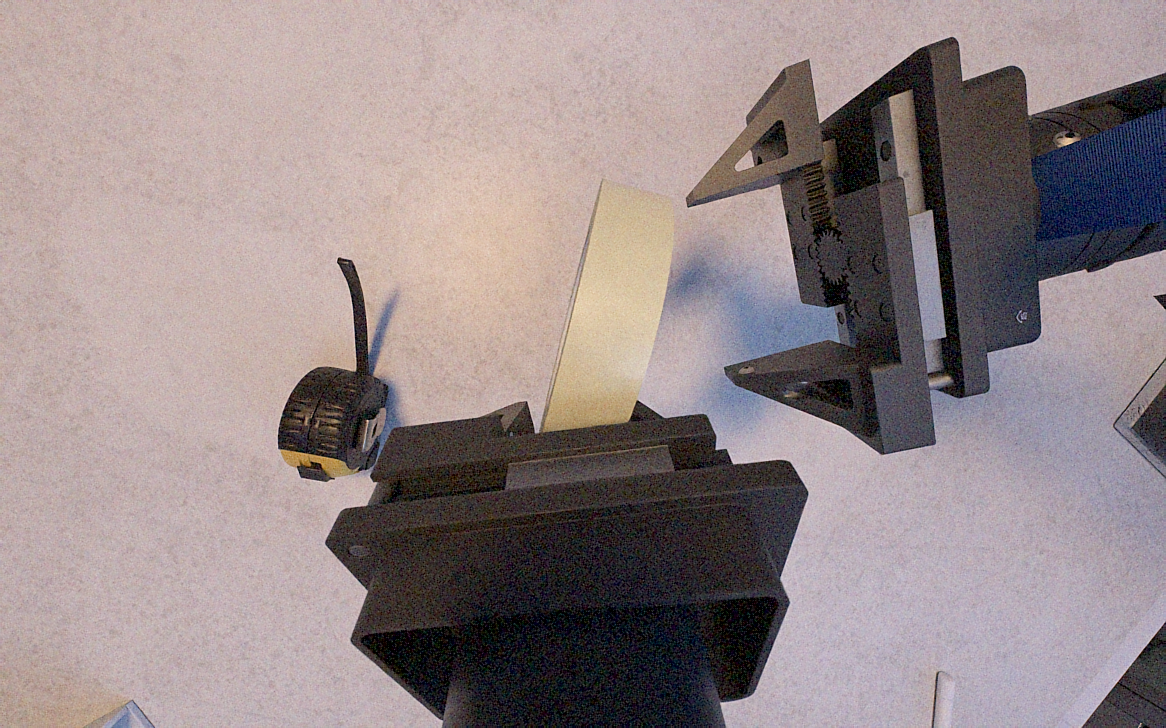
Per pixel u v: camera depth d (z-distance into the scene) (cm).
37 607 28.8
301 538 30.3
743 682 10.6
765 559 7.6
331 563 30.7
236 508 29.7
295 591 30.6
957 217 11.7
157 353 28.2
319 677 31.4
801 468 34.1
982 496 36.2
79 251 27.2
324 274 28.9
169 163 27.3
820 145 13.9
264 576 30.3
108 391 28.1
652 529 8.3
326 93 27.9
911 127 12.0
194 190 27.6
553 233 30.3
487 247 29.9
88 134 26.6
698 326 32.1
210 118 27.3
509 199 29.8
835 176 16.0
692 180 31.0
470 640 8.1
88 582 29.0
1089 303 35.7
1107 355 36.3
